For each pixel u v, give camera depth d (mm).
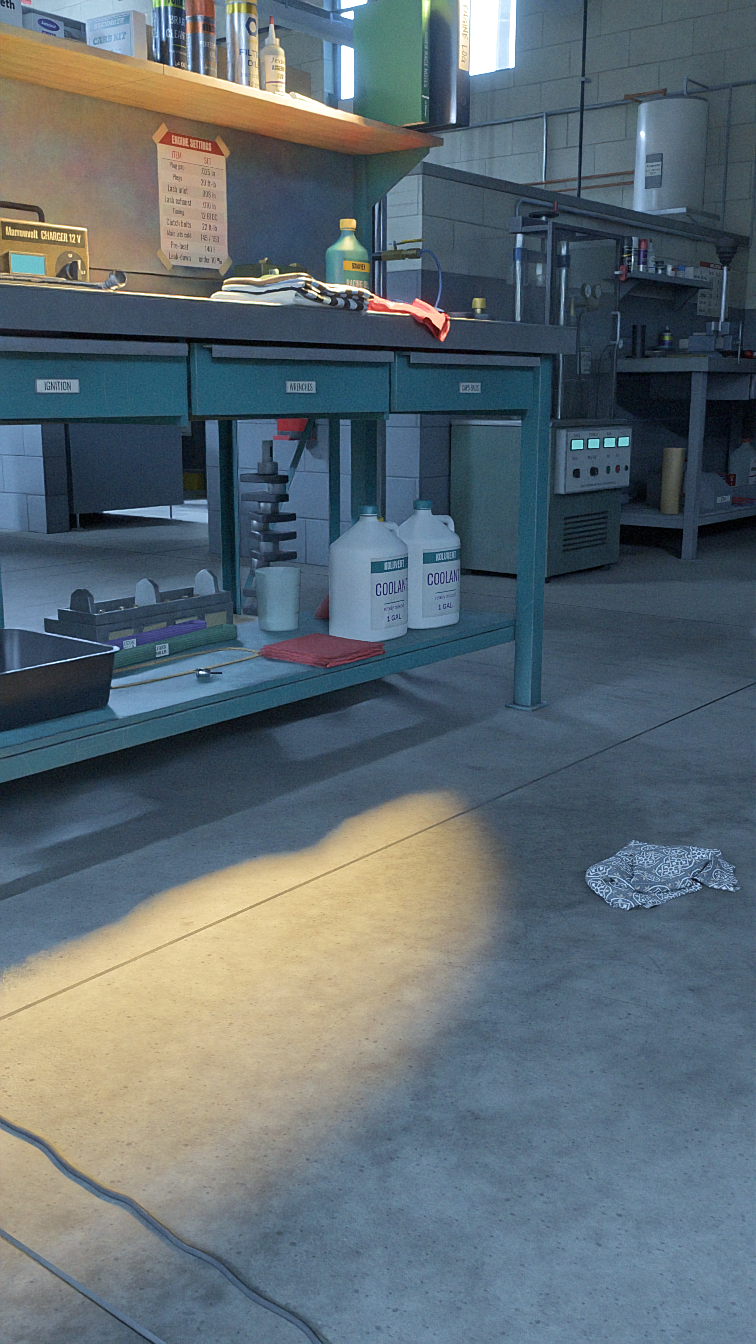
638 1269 1107
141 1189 1216
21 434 6704
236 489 3560
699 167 7042
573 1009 1570
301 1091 1386
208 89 2443
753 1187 1221
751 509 6252
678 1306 1062
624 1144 1290
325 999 1595
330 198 3086
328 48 8889
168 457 7326
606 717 2972
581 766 2584
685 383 6068
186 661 2539
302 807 2328
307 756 2651
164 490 7339
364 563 2684
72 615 2865
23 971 1671
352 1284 1088
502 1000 1593
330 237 3106
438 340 2480
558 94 7795
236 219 2856
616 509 5352
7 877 1992
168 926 1811
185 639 2641
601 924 1820
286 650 2561
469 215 5101
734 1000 1595
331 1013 1559
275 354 2157
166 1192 1212
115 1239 1145
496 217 5249
